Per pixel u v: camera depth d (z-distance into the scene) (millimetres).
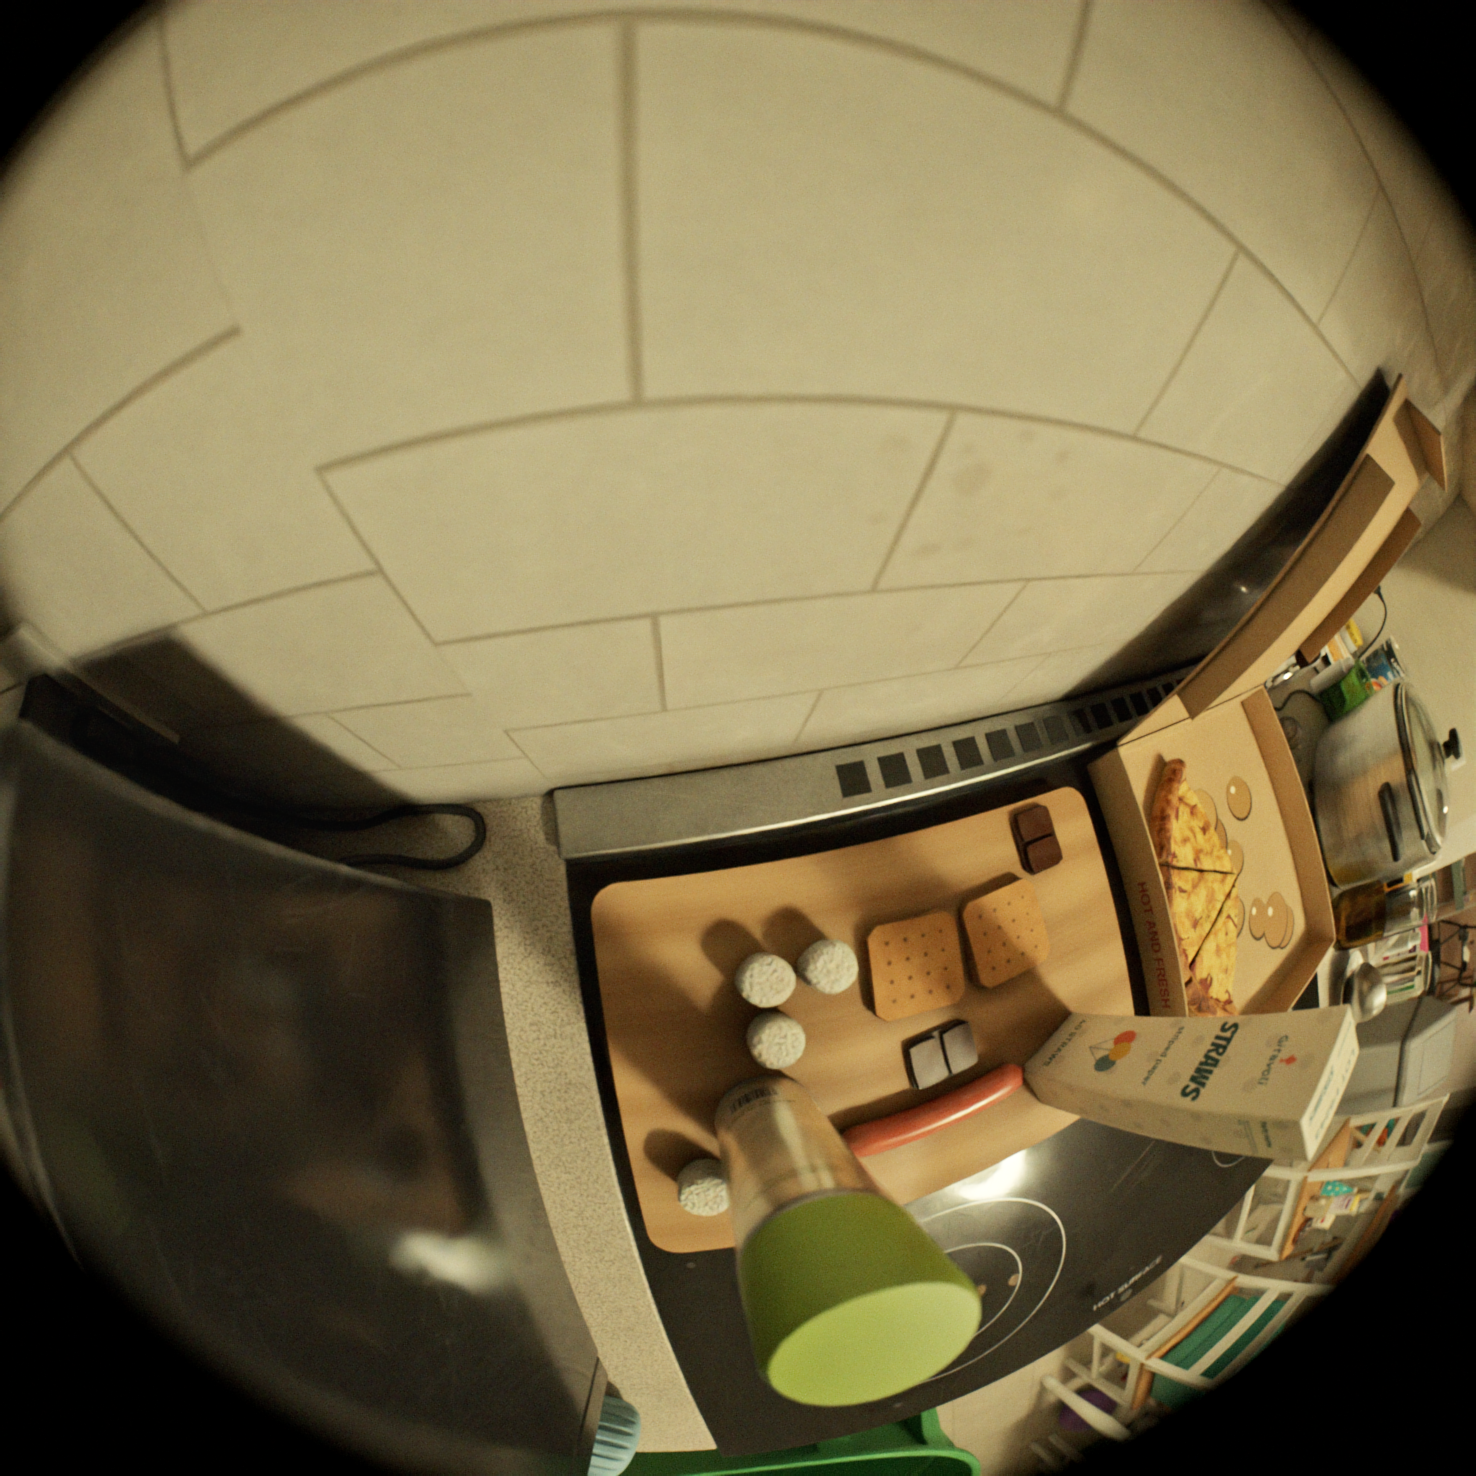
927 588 173
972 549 156
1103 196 50
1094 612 219
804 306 79
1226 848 294
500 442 94
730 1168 135
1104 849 305
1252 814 310
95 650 94
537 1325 81
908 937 254
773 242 67
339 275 52
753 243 66
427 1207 87
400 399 78
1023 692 310
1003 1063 212
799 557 147
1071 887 275
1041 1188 170
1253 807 314
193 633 110
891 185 57
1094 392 98
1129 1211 134
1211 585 220
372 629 136
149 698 129
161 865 57
